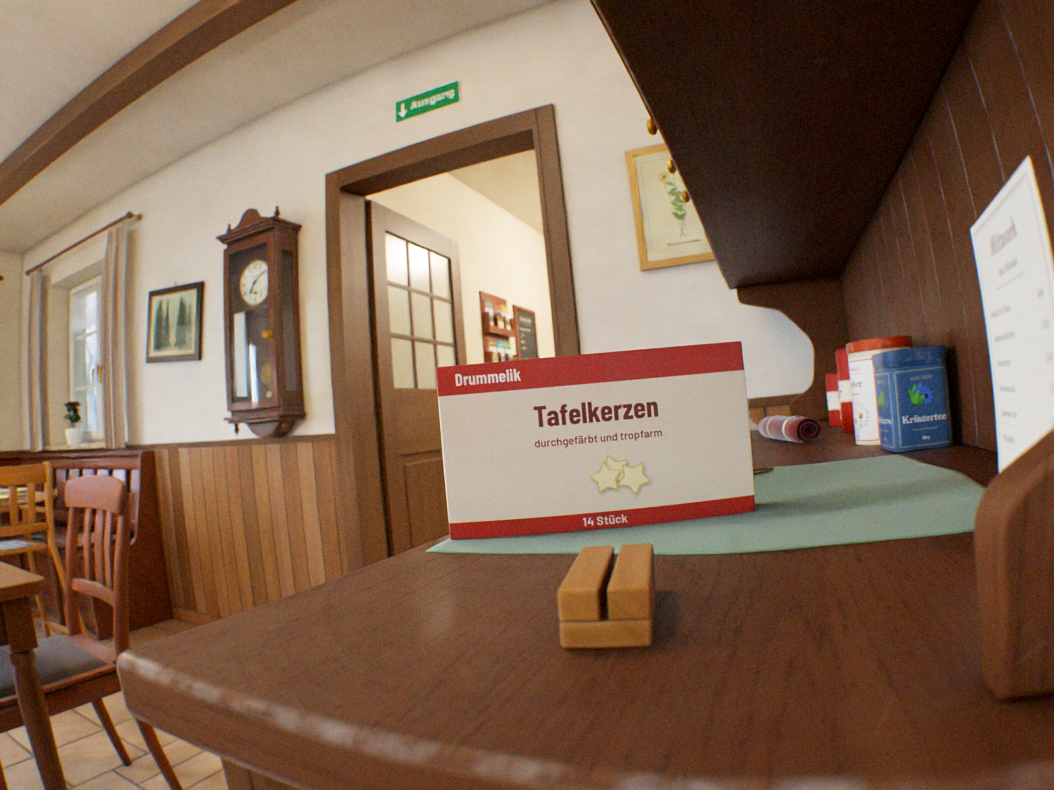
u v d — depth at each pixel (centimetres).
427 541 278.6
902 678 14.4
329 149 249.8
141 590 273.3
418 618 26.2
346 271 244.6
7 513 231.3
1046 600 11.2
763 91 56.2
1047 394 16.9
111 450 314.8
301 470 248.8
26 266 383.5
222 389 272.3
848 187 85.4
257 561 259.8
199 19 176.0
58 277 355.5
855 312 137.4
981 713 11.4
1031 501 11.6
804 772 11.2
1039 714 10.4
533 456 44.0
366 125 242.0
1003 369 22.2
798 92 56.1
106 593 128.5
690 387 43.8
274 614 27.2
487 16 215.1
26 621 85.4
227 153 279.3
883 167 76.6
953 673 13.8
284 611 27.7
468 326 378.0
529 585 30.6
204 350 279.0
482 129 217.2
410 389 279.2
